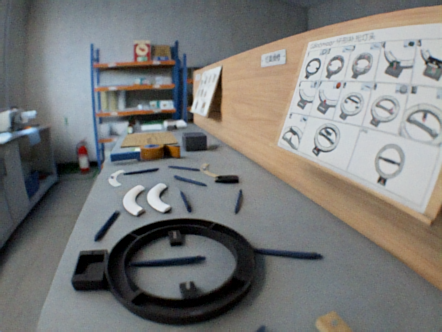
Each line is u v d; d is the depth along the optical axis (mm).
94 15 2914
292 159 727
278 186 744
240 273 371
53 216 1977
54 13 2701
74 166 3343
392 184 301
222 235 450
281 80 744
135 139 1435
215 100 1481
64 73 3023
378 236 413
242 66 1034
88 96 3231
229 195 682
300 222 530
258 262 401
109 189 707
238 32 3605
